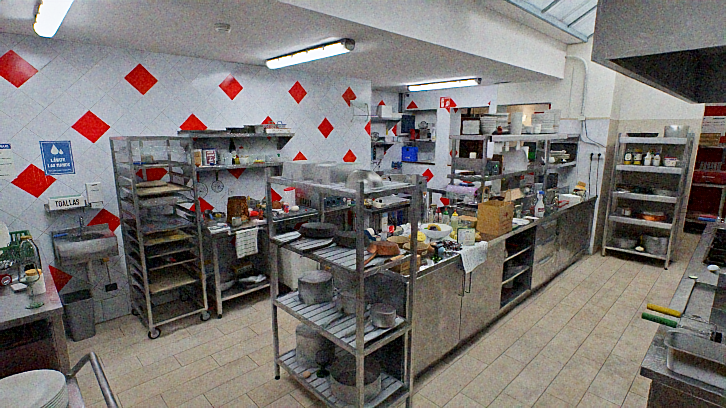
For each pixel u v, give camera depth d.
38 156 2.963
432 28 3.042
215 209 4.035
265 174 2.343
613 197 5.404
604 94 4.892
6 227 2.739
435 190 5.773
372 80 5.399
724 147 6.013
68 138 3.077
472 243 2.833
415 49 3.318
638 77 1.741
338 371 2.421
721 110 6.233
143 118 3.434
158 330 3.154
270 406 2.383
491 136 3.359
